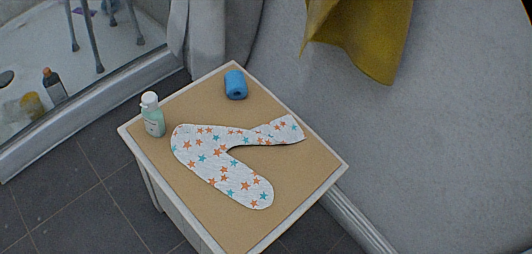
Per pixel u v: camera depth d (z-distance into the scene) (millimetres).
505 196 377
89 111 1079
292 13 654
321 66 682
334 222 958
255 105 612
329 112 749
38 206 942
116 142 1082
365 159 724
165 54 1140
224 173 532
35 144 984
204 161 543
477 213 462
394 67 457
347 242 923
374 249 851
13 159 936
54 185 986
